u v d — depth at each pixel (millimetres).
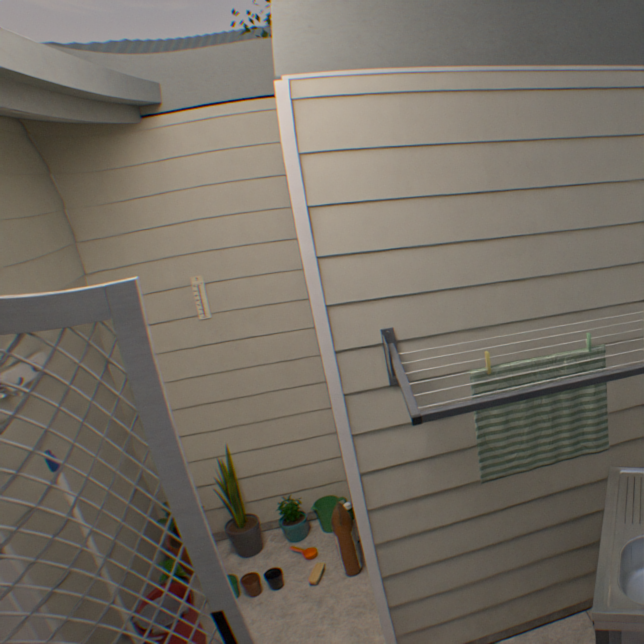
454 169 2066
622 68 2190
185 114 2738
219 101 2791
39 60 1582
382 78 1884
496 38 1982
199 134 2805
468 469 2459
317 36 1760
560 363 2018
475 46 1963
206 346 3141
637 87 2249
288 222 3127
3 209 2223
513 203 2190
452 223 2119
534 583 2792
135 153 2683
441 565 2557
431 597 2588
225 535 3488
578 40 2094
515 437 2039
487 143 2089
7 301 1023
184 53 2633
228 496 3268
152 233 2848
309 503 3651
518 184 2169
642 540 2198
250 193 3005
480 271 2214
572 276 2382
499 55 2003
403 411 2264
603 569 2030
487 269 2223
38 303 1039
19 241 2252
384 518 2375
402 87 1915
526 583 2774
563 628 2878
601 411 2148
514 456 2061
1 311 1025
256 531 3336
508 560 2689
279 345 3300
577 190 2277
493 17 1956
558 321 2418
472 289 2230
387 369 2179
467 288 2221
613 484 2478
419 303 2164
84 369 1114
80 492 1175
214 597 1377
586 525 2817
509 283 2282
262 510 3541
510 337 2351
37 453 1120
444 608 2629
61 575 1215
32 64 1548
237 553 3374
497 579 2703
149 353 1163
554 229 2279
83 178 2615
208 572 1353
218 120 2828
